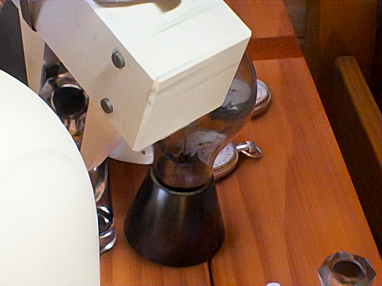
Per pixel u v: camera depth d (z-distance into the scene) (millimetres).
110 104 348
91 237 282
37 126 259
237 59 346
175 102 339
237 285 623
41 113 266
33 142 254
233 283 624
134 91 330
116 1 329
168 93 328
